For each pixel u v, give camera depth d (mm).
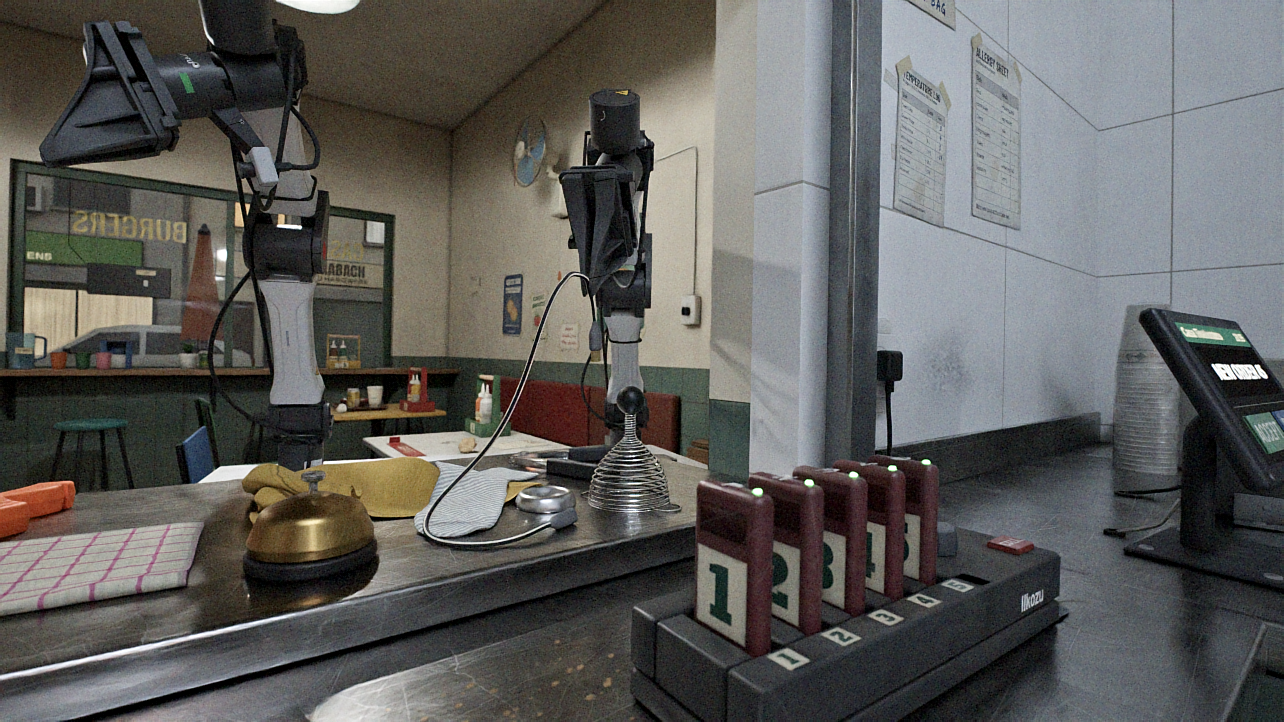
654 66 2758
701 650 271
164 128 509
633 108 628
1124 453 1008
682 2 2603
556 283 3482
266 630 330
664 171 2688
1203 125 1232
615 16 3026
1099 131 1380
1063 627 407
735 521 282
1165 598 459
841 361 688
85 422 3098
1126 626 409
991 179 995
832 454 695
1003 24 1026
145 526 487
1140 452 985
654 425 2634
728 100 773
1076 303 1288
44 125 3429
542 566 439
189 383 3886
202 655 311
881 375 736
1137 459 990
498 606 417
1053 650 375
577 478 714
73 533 463
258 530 388
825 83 700
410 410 3298
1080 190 1298
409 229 4761
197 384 3913
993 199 1001
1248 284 1175
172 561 397
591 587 467
